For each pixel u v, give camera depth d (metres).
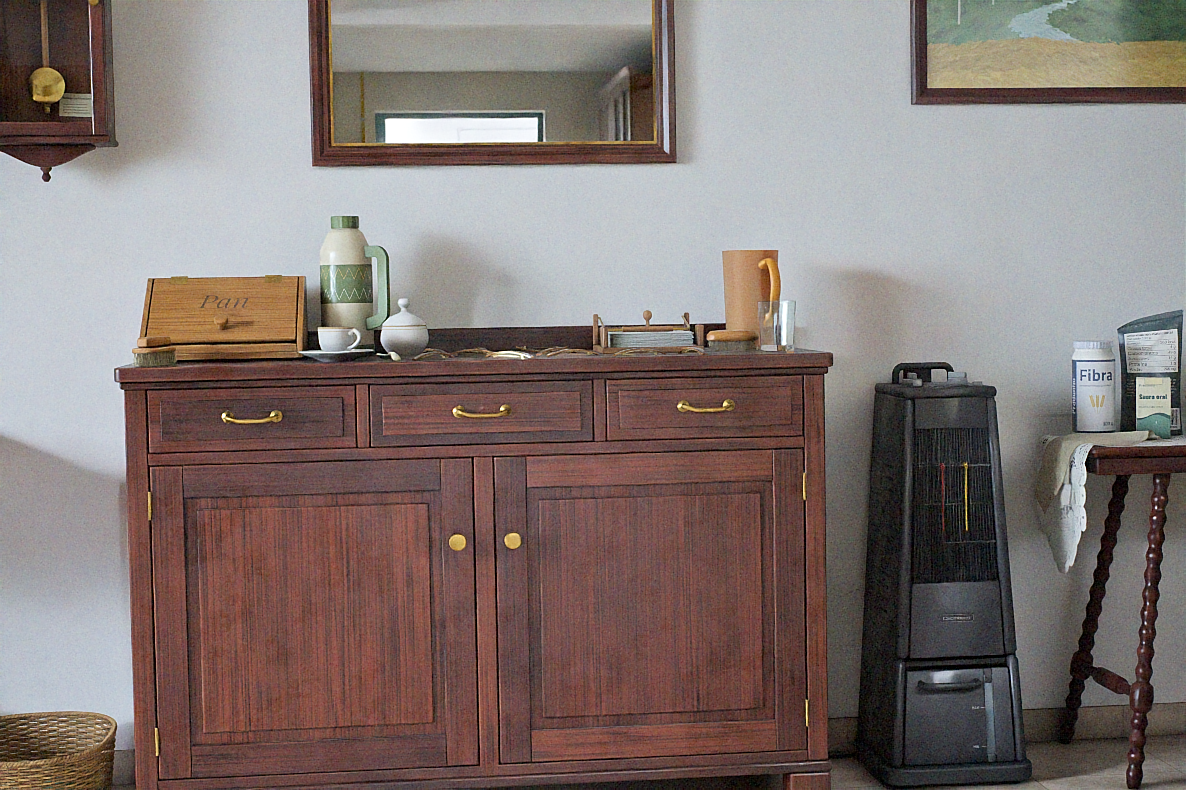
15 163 3.610
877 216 3.818
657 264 3.769
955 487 3.572
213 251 3.663
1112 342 3.734
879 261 3.823
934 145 3.824
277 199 3.672
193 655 3.282
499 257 3.730
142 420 3.243
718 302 3.788
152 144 3.638
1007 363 3.867
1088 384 3.720
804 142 3.791
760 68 3.772
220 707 3.286
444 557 3.317
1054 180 3.858
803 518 3.391
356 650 3.309
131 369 3.215
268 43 3.654
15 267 3.620
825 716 3.417
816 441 3.387
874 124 3.807
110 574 3.673
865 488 3.845
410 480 3.303
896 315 3.833
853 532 3.847
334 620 3.302
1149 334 3.784
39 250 3.624
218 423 3.254
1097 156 3.866
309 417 3.272
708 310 3.786
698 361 3.331
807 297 3.809
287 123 3.667
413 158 3.672
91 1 3.479
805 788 3.415
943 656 3.565
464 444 3.333
